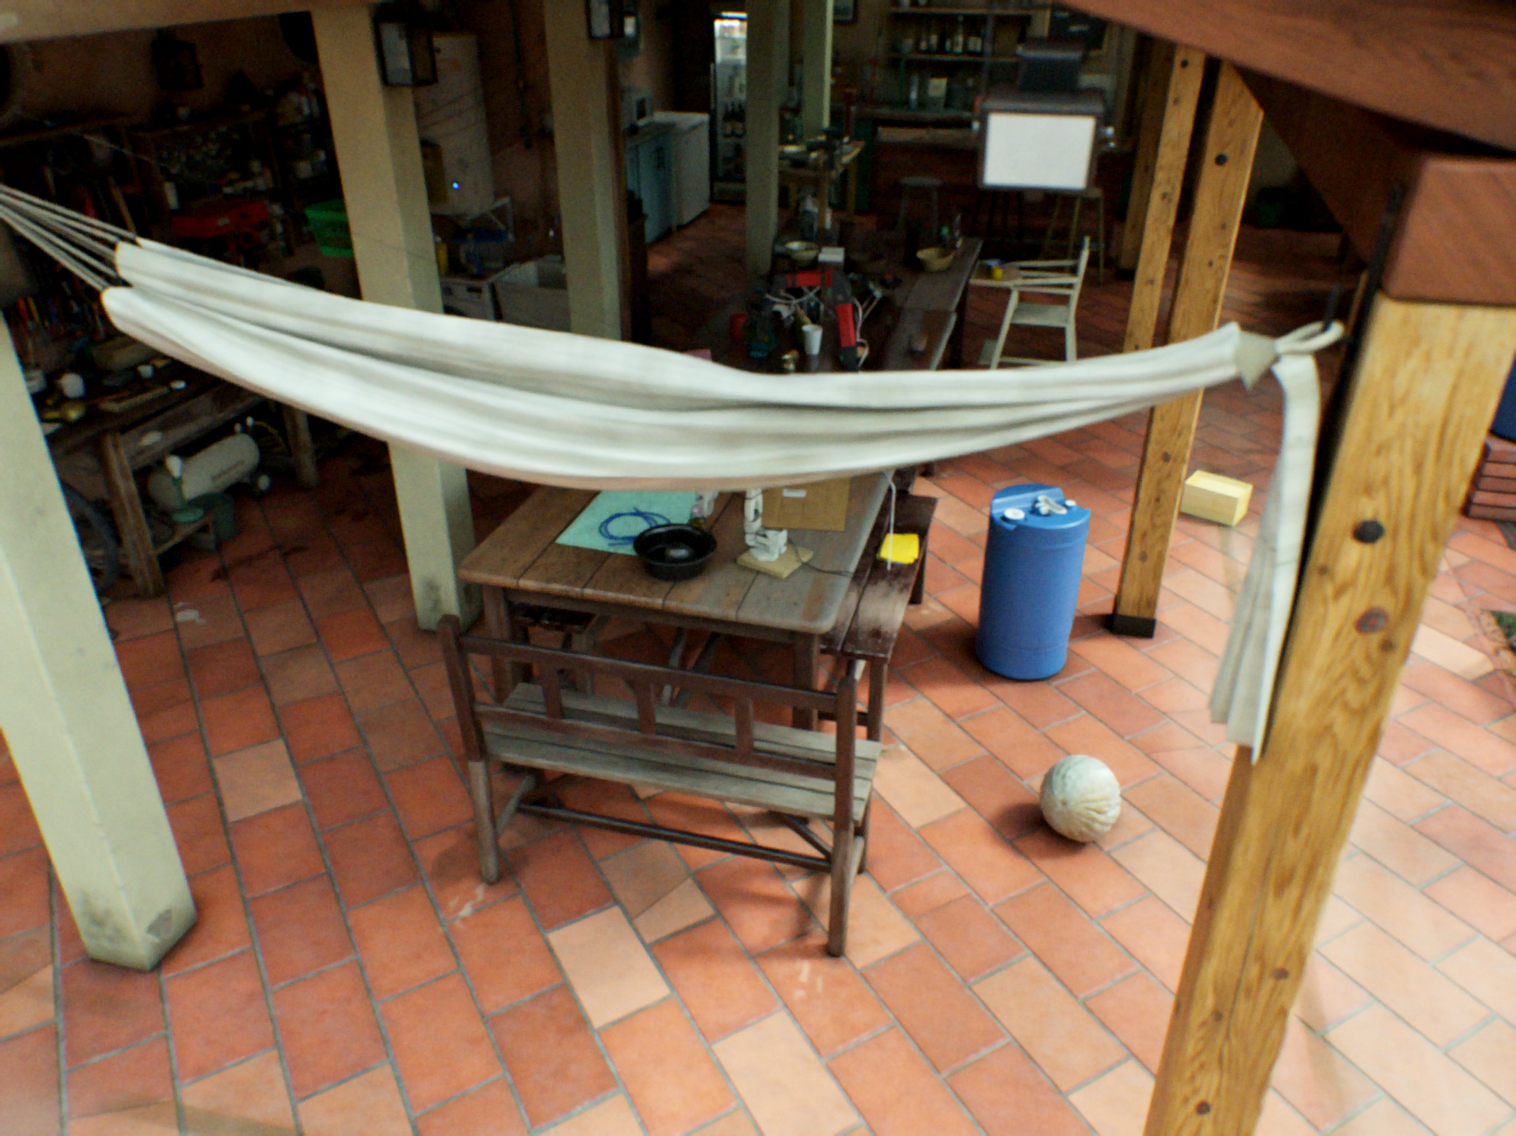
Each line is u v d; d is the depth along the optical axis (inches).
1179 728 160.14
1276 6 50.83
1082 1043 115.53
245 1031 115.94
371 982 121.01
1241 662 66.69
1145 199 344.18
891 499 181.80
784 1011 118.18
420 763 151.57
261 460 222.54
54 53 184.33
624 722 130.76
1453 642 180.24
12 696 106.41
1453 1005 120.71
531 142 259.29
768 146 316.79
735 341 207.06
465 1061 112.91
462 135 242.02
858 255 252.33
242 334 80.26
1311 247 391.00
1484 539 209.92
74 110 188.99
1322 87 51.80
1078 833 136.59
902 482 187.33
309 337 78.45
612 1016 117.43
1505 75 50.02
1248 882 70.90
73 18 93.45
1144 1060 114.04
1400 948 127.06
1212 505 214.26
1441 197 51.17
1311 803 67.20
